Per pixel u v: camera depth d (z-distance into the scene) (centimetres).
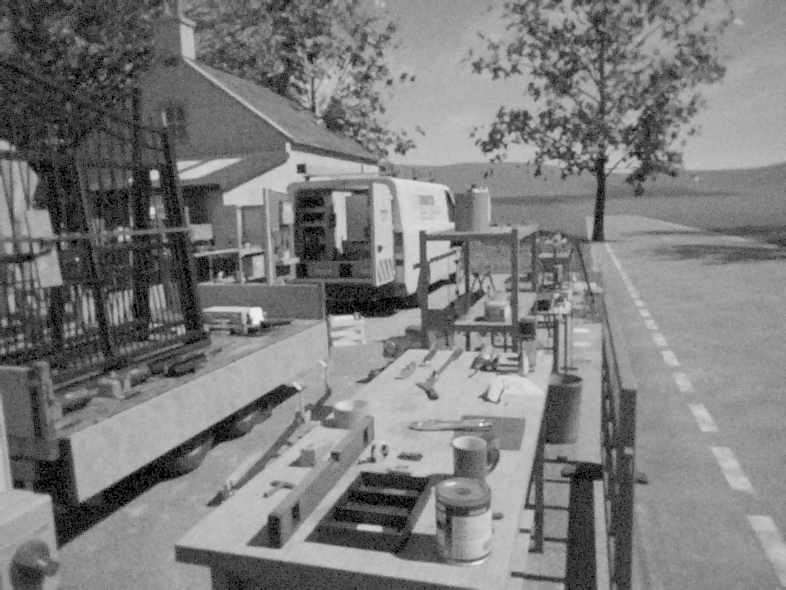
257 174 1459.6
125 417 304.3
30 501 71.5
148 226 458.0
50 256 337.2
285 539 122.2
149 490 354.4
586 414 460.2
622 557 185.0
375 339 753.5
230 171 1418.2
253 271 1333.9
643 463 370.4
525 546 246.3
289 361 472.7
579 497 329.8
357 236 1096.3
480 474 143.6
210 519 133.1
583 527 299.0
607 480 277.4
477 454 142.4
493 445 147.0
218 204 1329.6
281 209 875.9
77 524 317.3
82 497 277.5
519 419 189.6
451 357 261.4
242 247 1383.9
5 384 268.0
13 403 268.3
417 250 936.5
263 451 407.6
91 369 356.9
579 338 723.6
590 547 281.4
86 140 404.5
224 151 1650.8
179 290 442.8
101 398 325.8
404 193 897.1
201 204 1341.4
